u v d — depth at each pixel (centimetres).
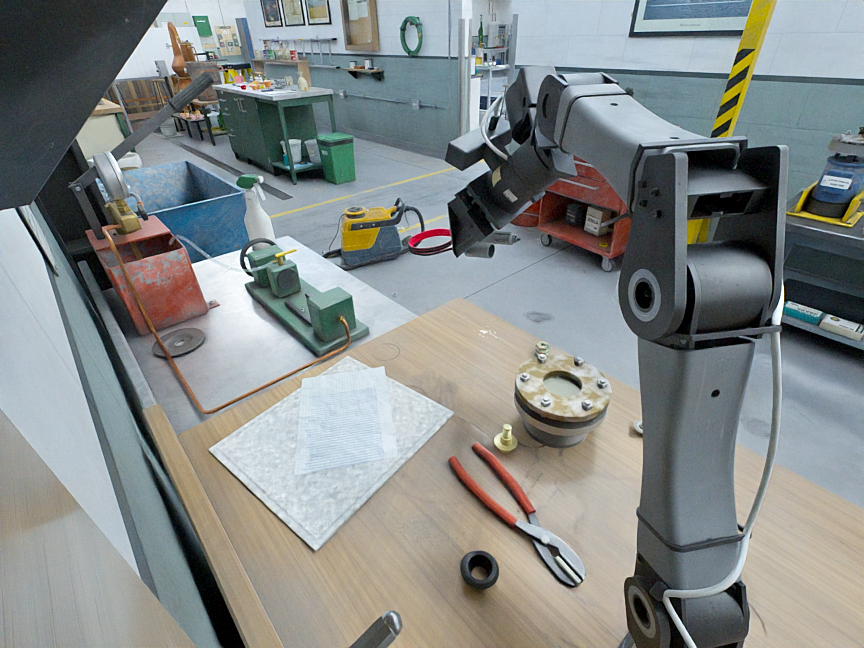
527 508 55.3
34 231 63.4
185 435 68.3
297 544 53.3
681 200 26.4
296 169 486.3
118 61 31.5
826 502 56.1
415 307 268.6
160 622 15.1
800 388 201.4
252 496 58.9
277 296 117.8
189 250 169.3
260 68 569.8
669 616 34.4
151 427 60.4
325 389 75.6
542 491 58.5
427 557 51.5
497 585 48.8
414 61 540.6
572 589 48.2
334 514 55.9
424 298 277.3
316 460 63.0
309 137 532.6
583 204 342.3
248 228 144.0
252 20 805.7
